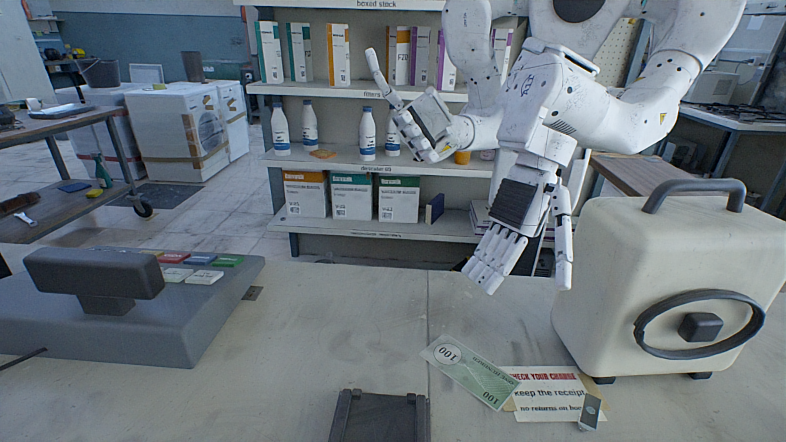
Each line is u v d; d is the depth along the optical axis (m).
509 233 0.496
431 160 0.482
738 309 0.476
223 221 3.016
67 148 4.631
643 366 0.514
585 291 0.513
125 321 0.521
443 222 1.942
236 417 0.478
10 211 2.405
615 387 0.535
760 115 2.923
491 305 0.689
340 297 0.698
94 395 0.501
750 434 0.476
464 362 0.565
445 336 0.611
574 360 0.577
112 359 0.545
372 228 1.862
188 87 3.679
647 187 1.271
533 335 0.623
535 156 0.466
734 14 0.643
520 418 0.486
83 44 6.255
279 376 0.536
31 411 0.478
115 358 0.544
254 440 0.452
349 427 0.461
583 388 0.530
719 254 0.431
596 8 0.735
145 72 6.319
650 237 0.421
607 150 0.643
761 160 3.159
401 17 1.668
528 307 0.687
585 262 0.512
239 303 0.675
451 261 2.251
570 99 0.434
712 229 0.434
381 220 1.921
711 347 0.493
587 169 1.928
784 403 0.519
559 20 0.769
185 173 3.650
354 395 0.490
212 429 0.463
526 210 0.462
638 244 0.424
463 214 2.035
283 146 1.731
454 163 1.727
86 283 0.503
